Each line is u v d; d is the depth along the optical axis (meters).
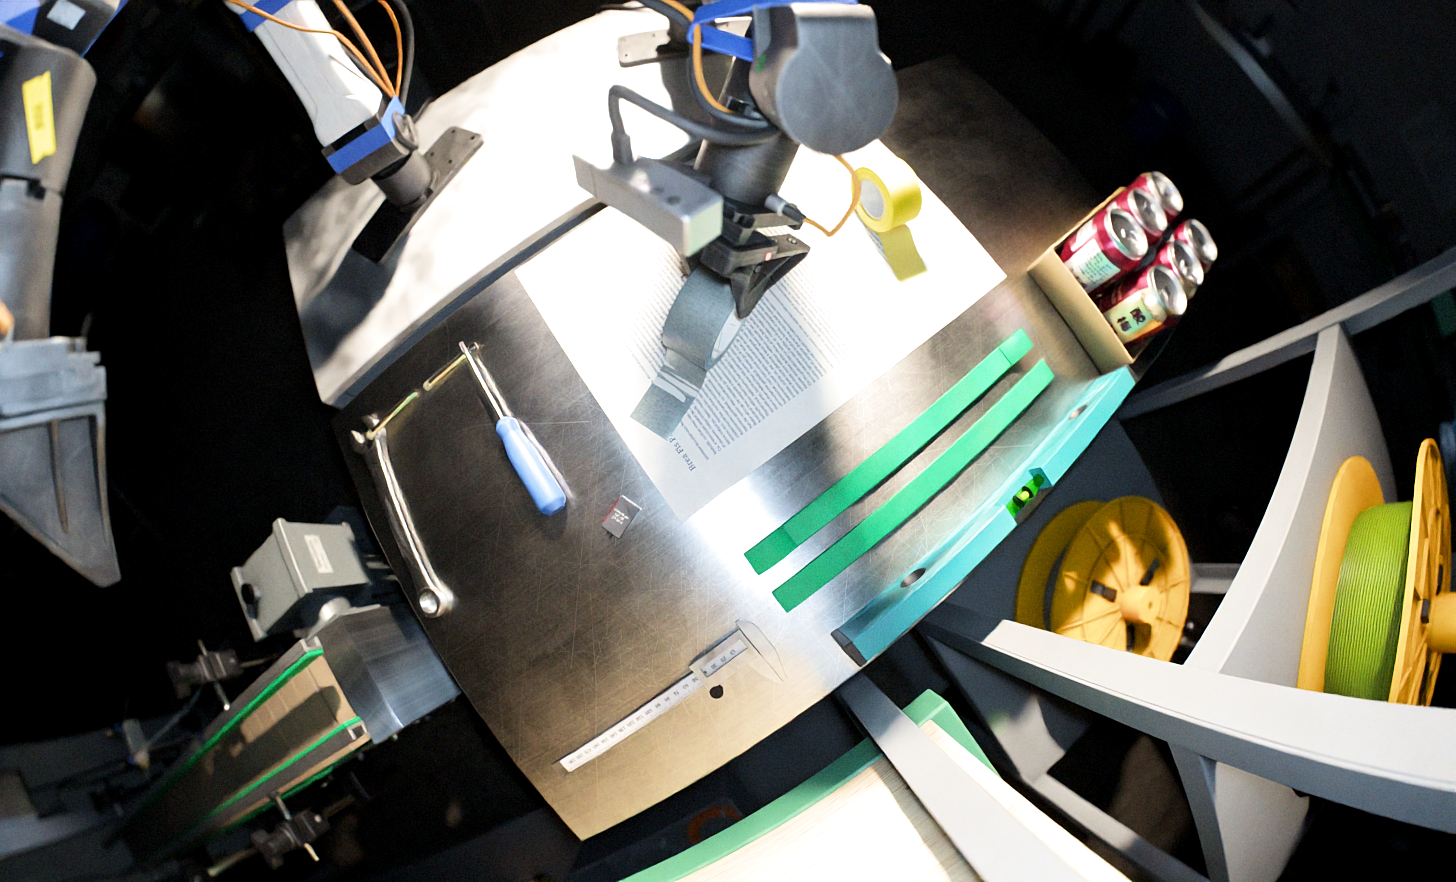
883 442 0.412
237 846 0.686
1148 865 0.256
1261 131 1.004
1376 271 0.544
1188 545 1.112
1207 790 0.141
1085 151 1.402
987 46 1.511
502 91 0.494
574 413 0.416
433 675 0.454
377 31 1.580
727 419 0.414
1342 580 0.146
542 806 0.835
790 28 0.157
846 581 0.390
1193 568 0.584
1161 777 0.953
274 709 0.349
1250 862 0.115
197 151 0.720
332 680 0.367
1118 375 0.376
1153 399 0.547
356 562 0.496
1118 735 1.001
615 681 0.373
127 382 1.214
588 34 0.515
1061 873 0.105
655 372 0.422
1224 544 1.108
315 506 1.130
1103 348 0.406
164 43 0.439
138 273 1.343
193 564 1.073
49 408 0.054
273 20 0.172
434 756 1.004
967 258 0.448
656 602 0.386
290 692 0.355
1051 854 0.118
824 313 0.433
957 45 1.498
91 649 0.926
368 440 0.403
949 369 0.425
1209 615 1.062
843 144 0.190
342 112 0.286
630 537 0.396
